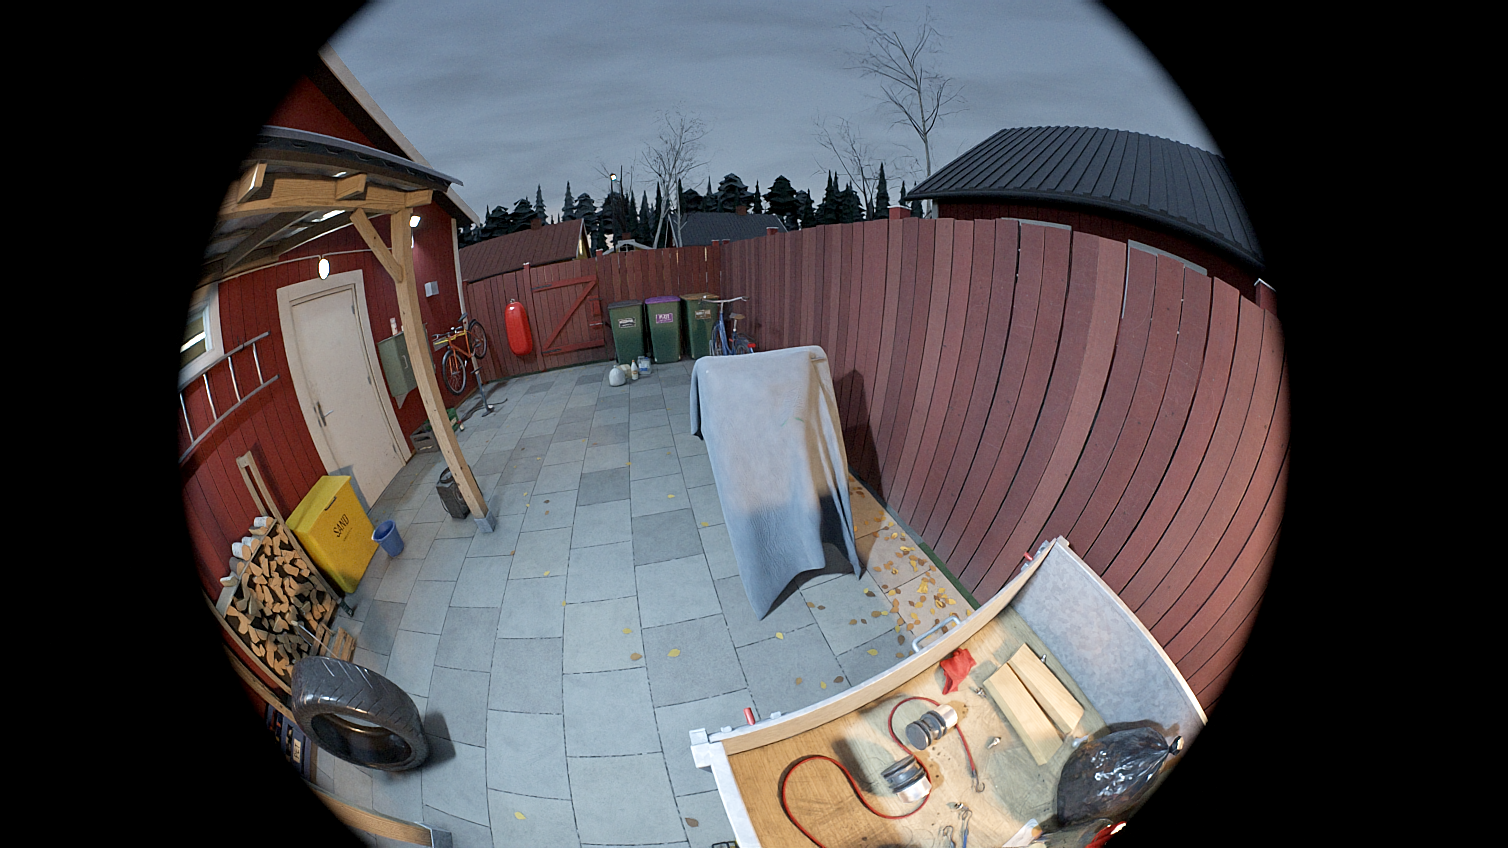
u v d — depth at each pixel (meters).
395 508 1.776
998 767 0.297
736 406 1.378
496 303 4.085
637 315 4.357
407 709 0.435
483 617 1.189
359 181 0.370
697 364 1.442
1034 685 0.445
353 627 0.736
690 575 1.591
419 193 0.835
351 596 0.906
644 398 3.676
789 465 1.367
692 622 1.340
